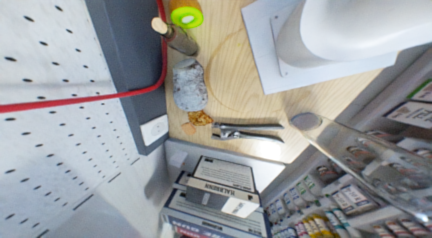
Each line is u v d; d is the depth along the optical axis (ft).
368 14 0.241
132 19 0.491
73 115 0.454
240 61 0.659
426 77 2.176
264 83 0.670
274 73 0.631
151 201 1.376
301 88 0.667
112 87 0.568
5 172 0.340
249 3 0.523
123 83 0.548
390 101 2.520
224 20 0.575
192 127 1.005
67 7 0.365
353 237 2.727
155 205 1.531
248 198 0.825
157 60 0.703
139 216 1.195
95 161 0.589
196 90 0.608
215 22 0.587
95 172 0.605
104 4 0.389
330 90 0.640
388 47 0.330
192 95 0.601
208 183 0.901
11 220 0.376
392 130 2.811
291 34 0.403
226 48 0.639
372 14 0.236
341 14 0.282
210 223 0.975
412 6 0.195
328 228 3.215
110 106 0.585
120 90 0.577
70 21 0.379
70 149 0.475
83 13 0.403
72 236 0.583
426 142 2.053
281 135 0.871
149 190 1.249
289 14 0.485
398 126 2.734
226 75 0.719
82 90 0.459
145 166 1.045
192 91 0.599
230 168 1.086
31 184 0.397
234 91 0.764
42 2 0.321
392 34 0.307
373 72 0.560
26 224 0.412
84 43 0.427
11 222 0.377
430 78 2.172
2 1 0.271
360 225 2.460
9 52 0.296
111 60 0.495
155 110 0.823
